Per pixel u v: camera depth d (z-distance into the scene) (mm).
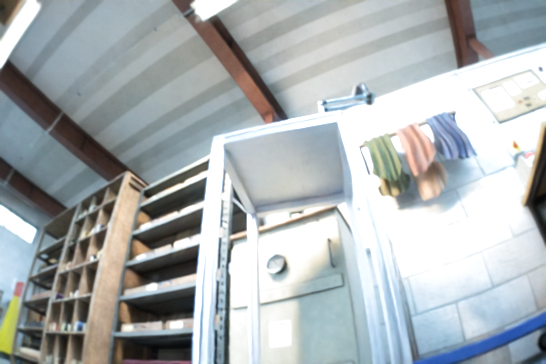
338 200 1382
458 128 1649
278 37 2724
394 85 3144
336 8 2464
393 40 2698
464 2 1973
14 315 3065
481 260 1345
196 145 3822
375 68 2982
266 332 1289
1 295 3450
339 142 1153
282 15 2535
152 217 2633
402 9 2407
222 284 1743
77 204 2933
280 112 3450
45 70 2696
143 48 2709
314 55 2885
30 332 2484
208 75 3039
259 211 1448
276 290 1380
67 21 2297
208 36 2387
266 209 1445
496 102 1743
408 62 2893
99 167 3597
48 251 2992
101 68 2823
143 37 2601
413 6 2364
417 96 2190
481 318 1186
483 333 1138
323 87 3195
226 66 2640
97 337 1775
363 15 2506
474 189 1570
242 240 1690
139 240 2397
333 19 2560
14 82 2578
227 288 1586
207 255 820
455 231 1516
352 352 1057
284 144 1157
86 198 2856
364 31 2645
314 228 1476
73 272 2295
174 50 2770
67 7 2173
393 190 1785
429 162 1662
